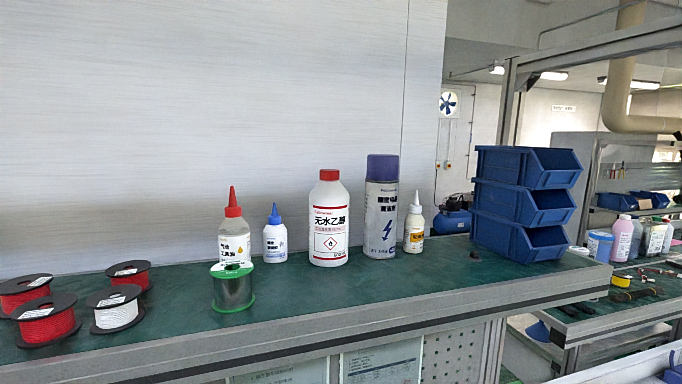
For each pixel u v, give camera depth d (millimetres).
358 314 416
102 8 505
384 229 572
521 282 506
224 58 574
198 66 563
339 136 672
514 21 2972
